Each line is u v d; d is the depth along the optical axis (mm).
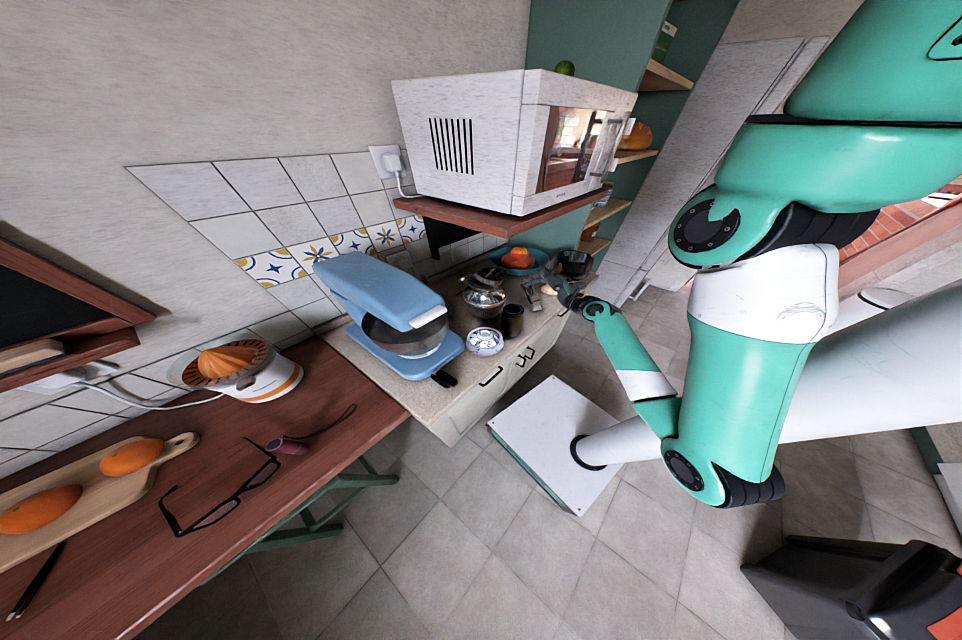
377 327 612
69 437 470
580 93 421
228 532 387
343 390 591
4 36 255
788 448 1246
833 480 1137
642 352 458
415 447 1216
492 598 837
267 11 358
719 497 287
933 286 1451
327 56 427
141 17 298
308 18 389
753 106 916
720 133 1009
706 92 957
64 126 303
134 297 429
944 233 1403
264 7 355
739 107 936
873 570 661
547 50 669
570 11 596
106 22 286
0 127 278
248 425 521
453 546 937
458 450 1209
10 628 312
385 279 474
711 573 893
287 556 907
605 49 606
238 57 363
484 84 385
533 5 626
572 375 1579
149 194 377
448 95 430
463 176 533
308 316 685
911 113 129
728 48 863
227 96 376
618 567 901
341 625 787
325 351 688
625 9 547
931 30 114
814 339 226
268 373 514
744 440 271
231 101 382
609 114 534
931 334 194
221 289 512
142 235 396
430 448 1214
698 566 907
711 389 280
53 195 323
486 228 526
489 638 772
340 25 417
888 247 1842
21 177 302
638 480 1122
